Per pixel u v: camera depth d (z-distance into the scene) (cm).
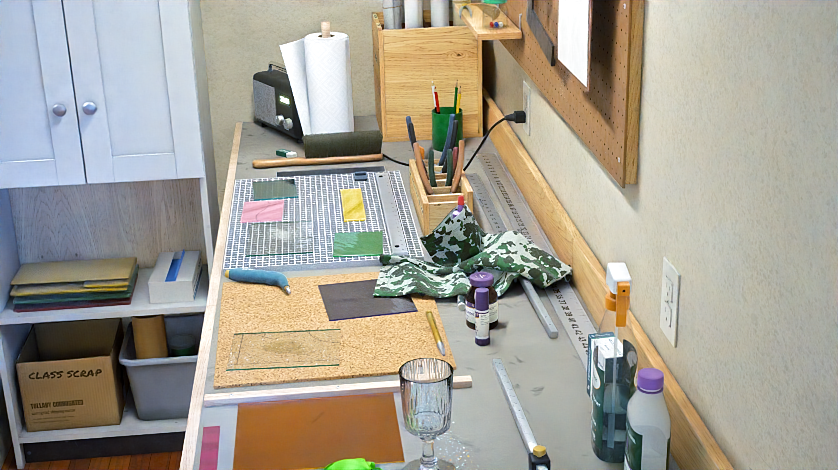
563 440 167.9
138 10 289.0
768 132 128.8
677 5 157.5
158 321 331.0
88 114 293.1
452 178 251.6
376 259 230.6
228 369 190.0
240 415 177.1
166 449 338.1
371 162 294.9
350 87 300.5
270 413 177.4
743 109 135.8
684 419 156.4
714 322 150.4
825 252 116.2
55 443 333.7
